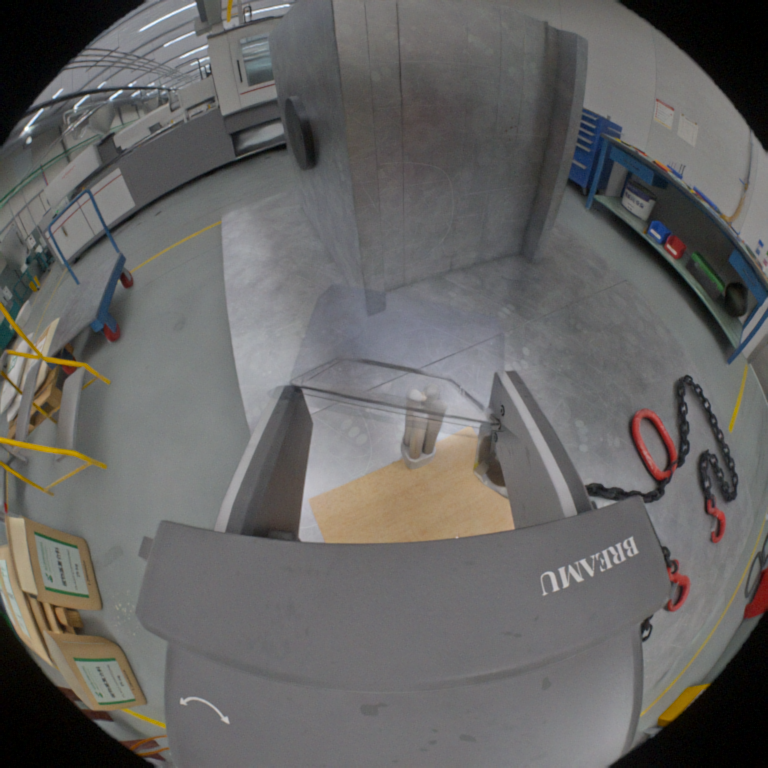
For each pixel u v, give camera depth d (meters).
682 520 0.278
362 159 0.282
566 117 0.284
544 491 0.060
